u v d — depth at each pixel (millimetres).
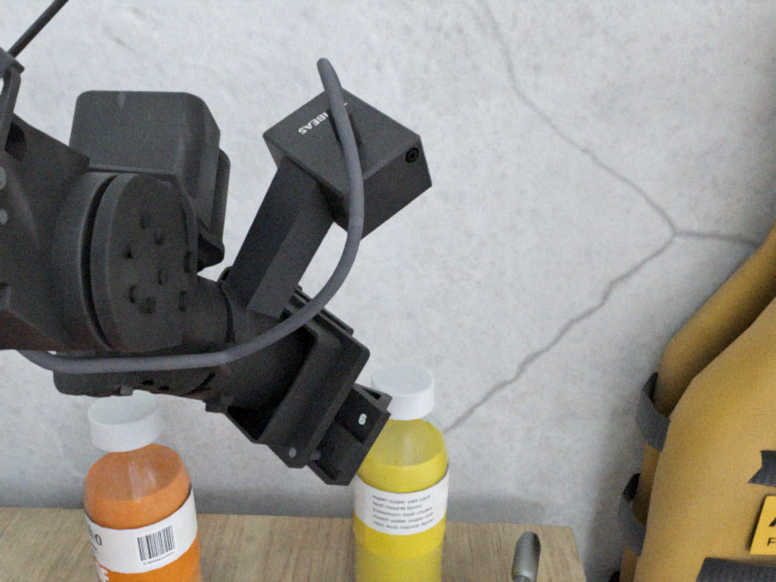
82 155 222
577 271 528
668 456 488
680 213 506
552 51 464
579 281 531
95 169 256
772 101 472
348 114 307
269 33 467
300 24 464
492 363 563
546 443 593
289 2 458
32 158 193
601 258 523
